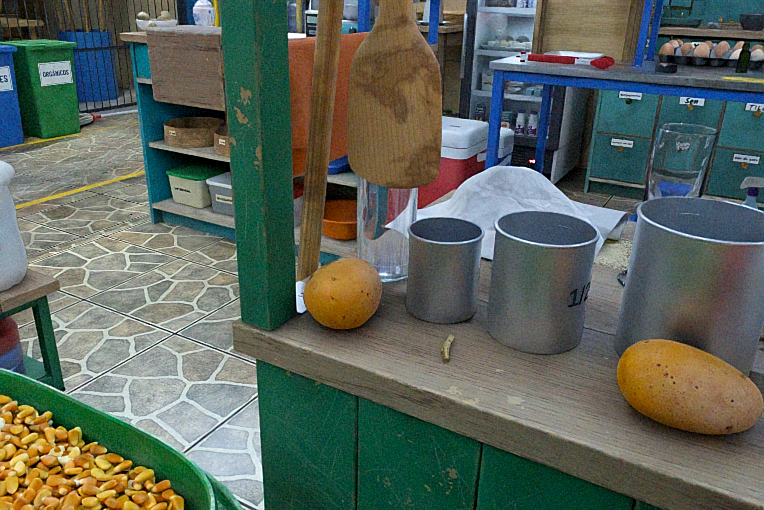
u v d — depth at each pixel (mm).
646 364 440
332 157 797
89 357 1945
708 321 477
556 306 526
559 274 514
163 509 367
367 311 556
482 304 627
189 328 2120
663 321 494
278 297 565
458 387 497
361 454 560
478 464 500
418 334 570
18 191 3415
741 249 453
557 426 455
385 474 553
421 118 535
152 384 1824
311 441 588
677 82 1690
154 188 2971
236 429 1649
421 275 579
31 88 4365
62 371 1874
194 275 2501
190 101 525
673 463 423
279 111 512
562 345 544
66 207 3199
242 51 482
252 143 506
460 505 521
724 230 545
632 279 519
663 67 1757
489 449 488
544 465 467
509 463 482
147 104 2837
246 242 545
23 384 456
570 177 3931
